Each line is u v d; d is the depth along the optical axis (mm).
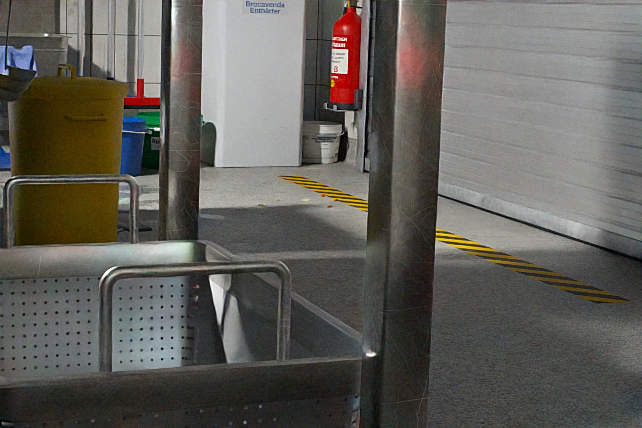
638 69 3627
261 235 3858
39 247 1447
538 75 4125
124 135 4951
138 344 1495
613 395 2354
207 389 1002
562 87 3994
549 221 4062
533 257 3658
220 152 5398
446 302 3057
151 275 968
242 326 1359
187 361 1511
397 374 961
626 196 3697
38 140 3437
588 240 3860
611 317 2962
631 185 3671
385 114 938
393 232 942
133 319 1491
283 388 1025
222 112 5372
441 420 2176
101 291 957
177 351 1512
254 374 1014
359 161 5420
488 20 4417
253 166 5456
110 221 3563
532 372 2486
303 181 5067
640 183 3631
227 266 989
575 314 2980
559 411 2248
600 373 2495
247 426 1025
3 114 5285
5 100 2937
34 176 1430
